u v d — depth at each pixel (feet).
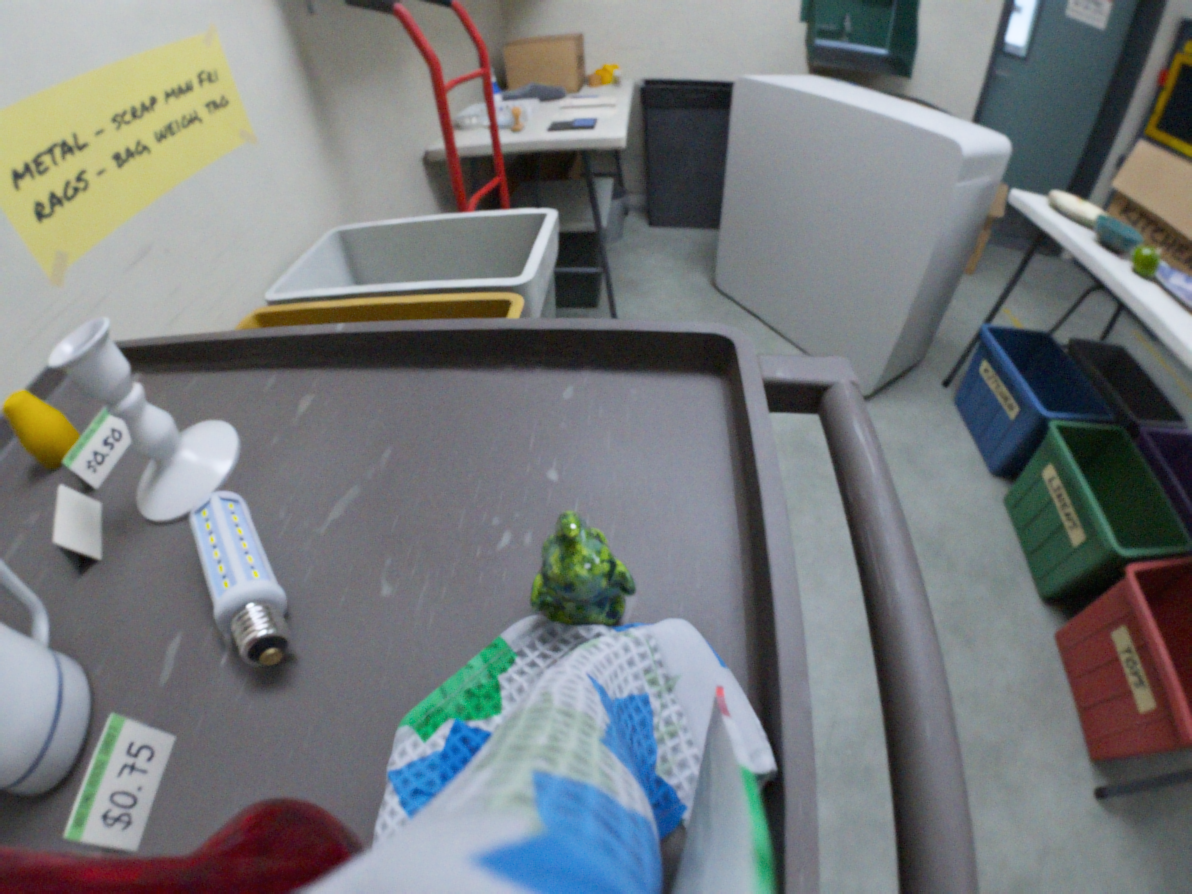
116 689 0.575
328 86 2.729
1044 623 2.948
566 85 5.681
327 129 2.830
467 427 0.960
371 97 3.281
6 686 0.392
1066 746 2.264
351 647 0.657
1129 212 2.758
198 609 0.692
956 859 0.339
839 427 0.813
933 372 5.107
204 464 0.881
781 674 0.521
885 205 3.626
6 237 1.001
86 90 1.154
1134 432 3.164
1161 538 2.439
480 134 4.389
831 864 2.150
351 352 1.125
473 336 1.055
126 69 1.297
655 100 6.152
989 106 6.112
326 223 3.020
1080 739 2.262
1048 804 2.036
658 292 6.439
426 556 0.766
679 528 0.777
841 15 5.753
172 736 0.531
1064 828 1.887
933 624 0.552
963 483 4.008
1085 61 4.907
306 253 2.732
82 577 0.725
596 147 4.113
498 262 3.052
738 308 6.106
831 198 4.114
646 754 0.505
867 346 4.517
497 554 0.764
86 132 1.214
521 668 0.620
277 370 1.147
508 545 0.775
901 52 5.588
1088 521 2.627
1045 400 4.001
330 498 0.855
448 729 0.566
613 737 0.350
